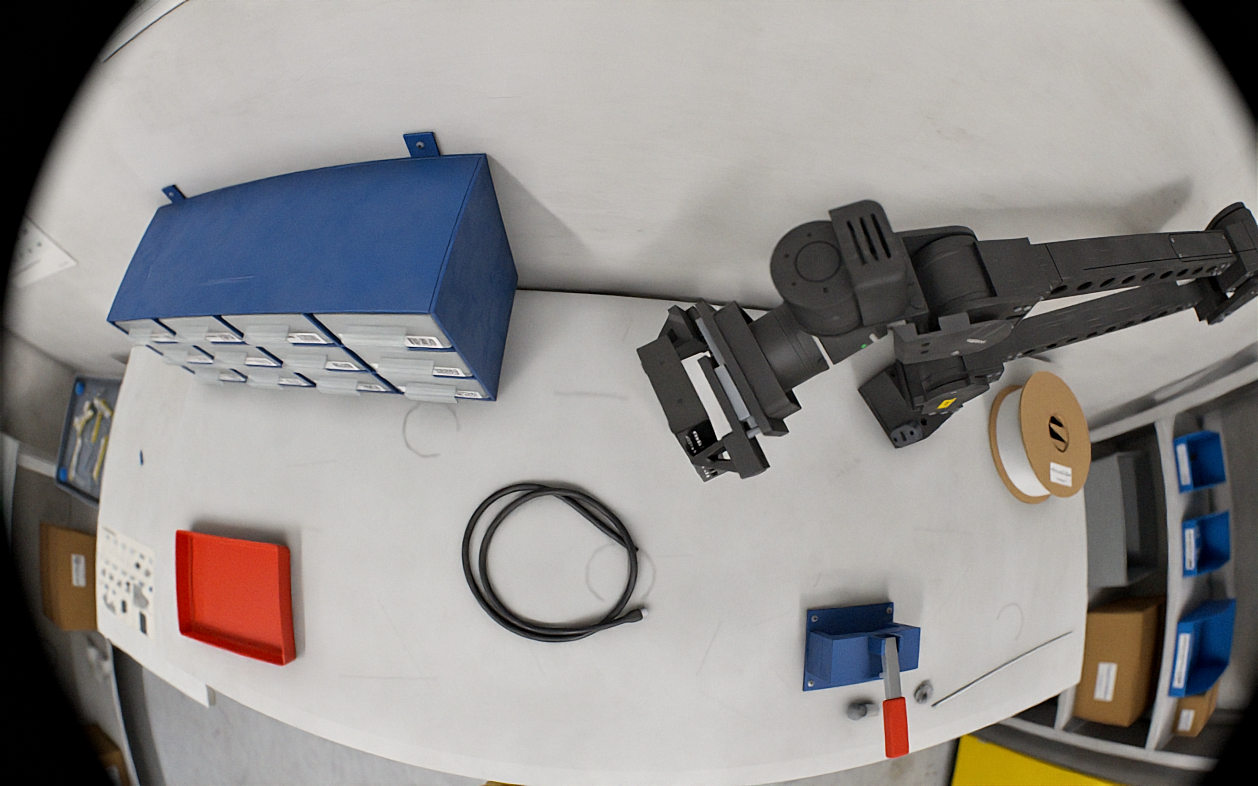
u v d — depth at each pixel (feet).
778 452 1.710
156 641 1.437
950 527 1.698
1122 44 0.428
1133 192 0.852
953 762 3.805
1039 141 0.850
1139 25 0.345
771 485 1.668
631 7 0.723
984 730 3.600
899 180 1.156
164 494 1.758
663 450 1.662
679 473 1.644
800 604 1.545
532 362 1.705
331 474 1.475
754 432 0.971
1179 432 2.282
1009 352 1.193
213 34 0.479
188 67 0.525
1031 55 0.609
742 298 1.930
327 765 3.107
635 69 0.892
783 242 0.810
